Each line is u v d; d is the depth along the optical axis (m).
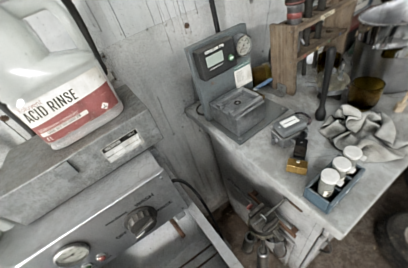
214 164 1.087
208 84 0.604
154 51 0.622
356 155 0.344
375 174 0.396
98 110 0.393
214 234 0.502
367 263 0.970
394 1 0.546
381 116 0.482
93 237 0.385
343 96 0.600
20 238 0.368
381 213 1.111
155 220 0.426
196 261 0.805
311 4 0.554
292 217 0.630
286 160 0.491
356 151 0.350
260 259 0.660
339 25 0.681
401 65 0.487
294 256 0.822
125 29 0.542
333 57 0.423
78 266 0.402
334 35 0.645
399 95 0.538
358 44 0.546
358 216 0.349
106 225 0.388
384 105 0.526
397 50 0.466
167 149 0.855
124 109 0.442
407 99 0.520
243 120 0.561
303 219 0.570
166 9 0.574
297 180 0.443
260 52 0.871
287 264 1.065
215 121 0.672
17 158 0.424
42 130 0.356
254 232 0.570
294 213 0.602
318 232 0.532
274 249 0.730
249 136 0.580
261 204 0.578
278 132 0.512
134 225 0.397
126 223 0.407
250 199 0.917
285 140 0.500
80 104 0.367
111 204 0.370
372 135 0.458
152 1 0.541
